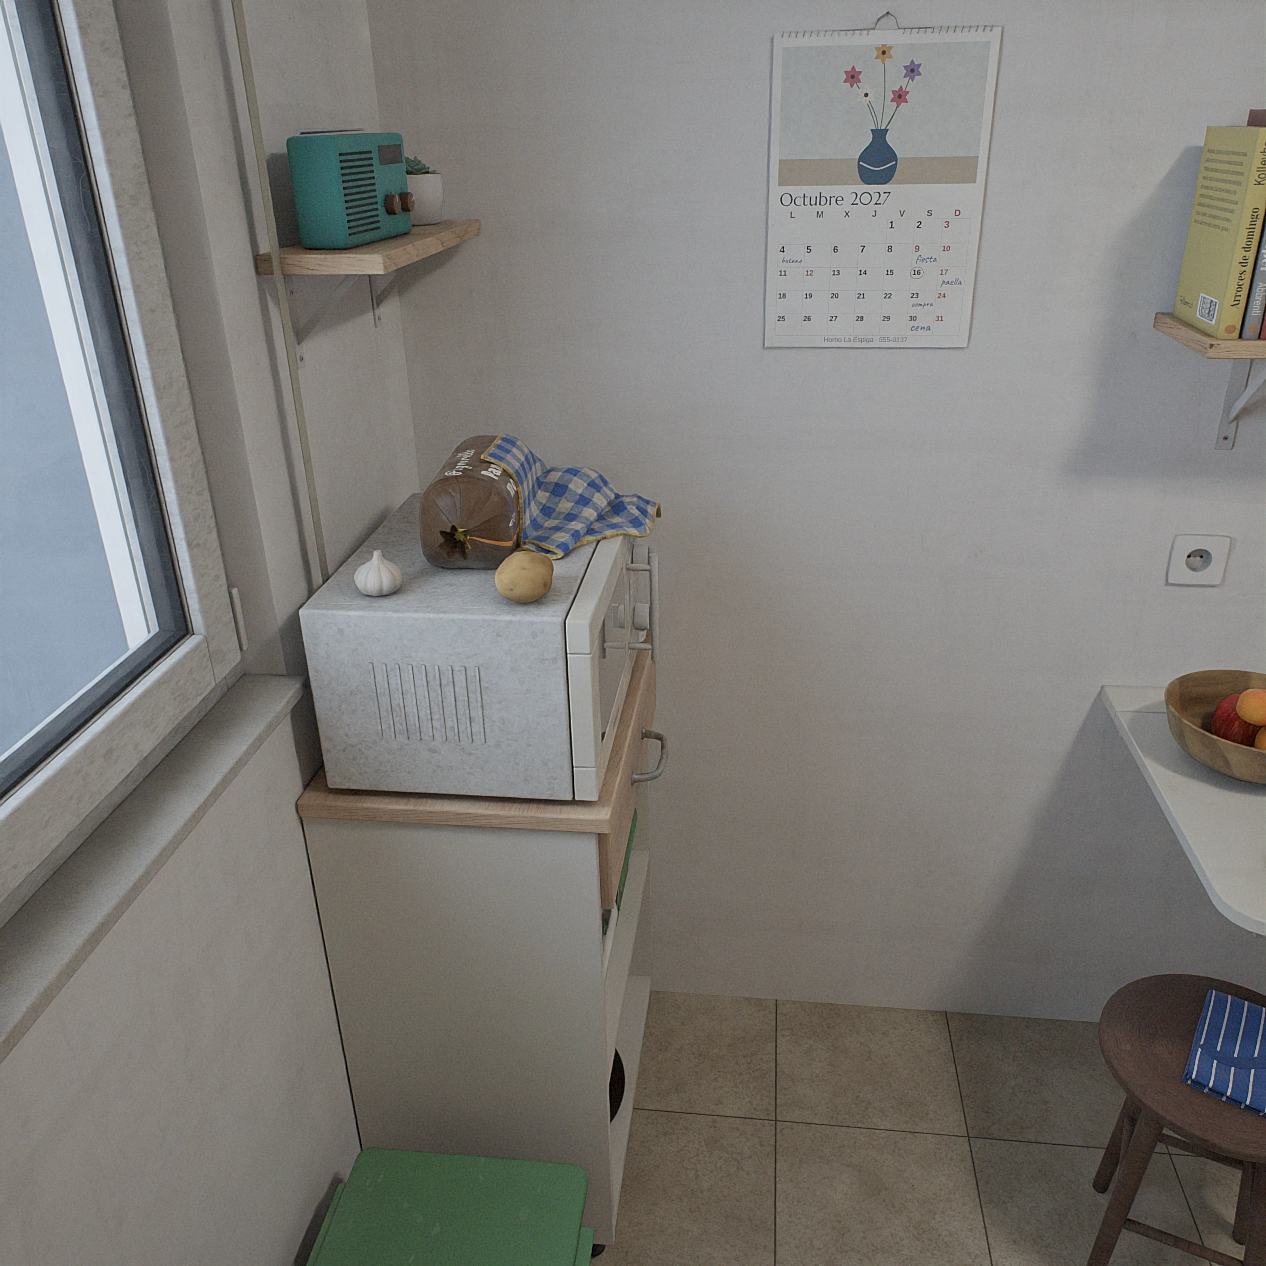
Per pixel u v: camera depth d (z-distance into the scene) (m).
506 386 1.737
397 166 1.358
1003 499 1.719
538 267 1.652
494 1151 1.614
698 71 1.513
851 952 2.139
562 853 1.364
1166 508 1.694
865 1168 1.855
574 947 1.427
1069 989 2.114
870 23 1.464
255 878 1.276
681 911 2.146
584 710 1.277
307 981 1.434
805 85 1.500
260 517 1.259
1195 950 2.040
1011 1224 1.756
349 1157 1.606
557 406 1.741
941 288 1.591
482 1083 1.556
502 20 1.516
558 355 1.706
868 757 1.947
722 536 1.801
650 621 1.560
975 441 1.685
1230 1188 1.807
